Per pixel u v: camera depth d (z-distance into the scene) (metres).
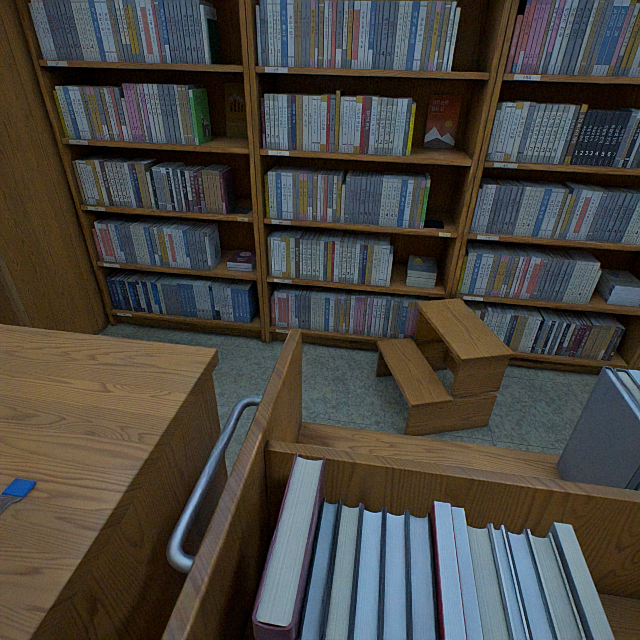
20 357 0.624
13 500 0.419
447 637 0.301
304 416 1.806
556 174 1.909
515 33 1.436
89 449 0.480
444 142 1.868
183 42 1.605
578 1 1.369
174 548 0.417
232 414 0.578
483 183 1.725
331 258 1.982
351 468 0.468
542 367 2.132
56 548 0.382
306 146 1.733
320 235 2.016
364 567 0.357
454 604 0.320
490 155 1.644
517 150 1.623
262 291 2.107
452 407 1.671
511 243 2.104
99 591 0.432
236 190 2.180
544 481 0.445
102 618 0.443
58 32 1.653
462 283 1.946
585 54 1.437
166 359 0.628
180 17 1.563
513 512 0.464
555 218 1.730
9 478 0.444
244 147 1.775
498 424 1.794
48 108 1.790
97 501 0.423
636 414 0.497
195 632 0.315
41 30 1.660
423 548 0.372
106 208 2.001
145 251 2.119
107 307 2.314
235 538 0.398
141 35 1.615
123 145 1.828
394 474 0.462
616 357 2.065
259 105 1.691
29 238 1.796
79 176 1.962
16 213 1.720
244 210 1.996
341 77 1.839
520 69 1.488
